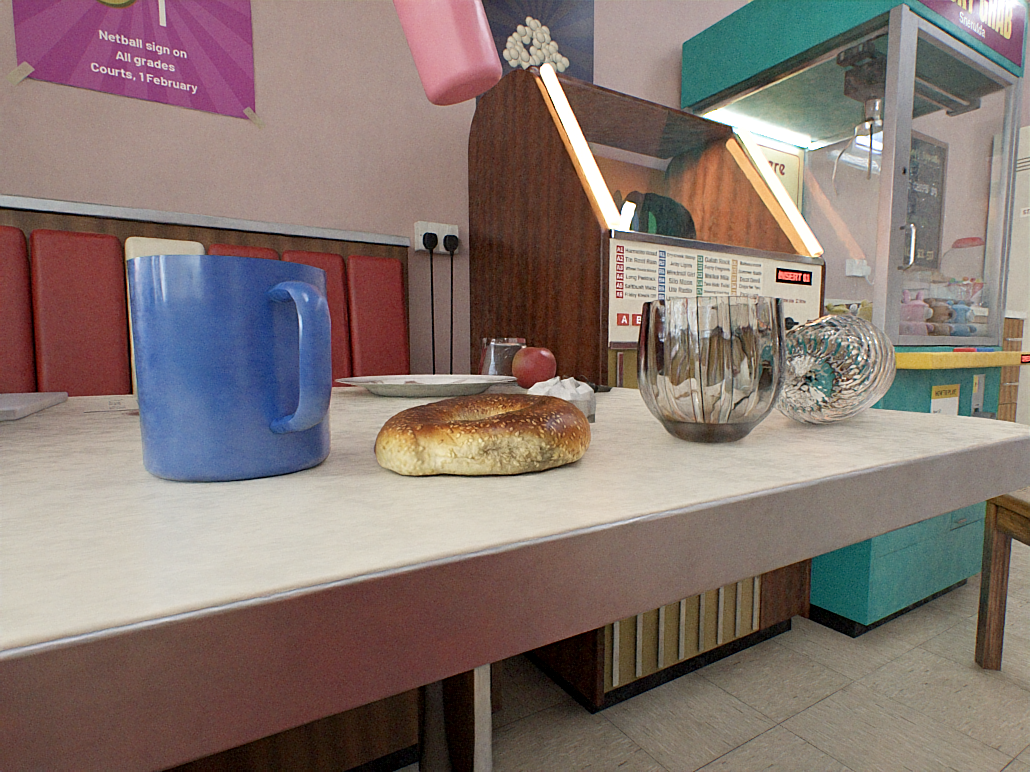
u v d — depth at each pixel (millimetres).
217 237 1224
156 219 1158
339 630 137
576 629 177
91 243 1102
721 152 1709
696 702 1267
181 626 120
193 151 1243
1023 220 3131
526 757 1097
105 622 114
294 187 1355
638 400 603
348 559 147
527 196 1300
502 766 1074
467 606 155
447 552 153
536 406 263
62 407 547
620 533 183
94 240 1105
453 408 284
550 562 169
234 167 1286
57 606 120
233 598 126
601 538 179
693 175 1805
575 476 242
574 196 1150
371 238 1388
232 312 226
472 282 1562
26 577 136
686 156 1825
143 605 120
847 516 254
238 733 127
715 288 1260
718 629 1359
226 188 1282
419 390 641
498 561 160
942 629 1593
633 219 1327
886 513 272
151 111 1198
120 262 1130
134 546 157
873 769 1063
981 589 1404
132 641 115
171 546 157
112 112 1164
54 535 166
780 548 229
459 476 243
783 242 1552
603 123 1594
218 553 151
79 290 1089
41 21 1094
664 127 1624
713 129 1640
